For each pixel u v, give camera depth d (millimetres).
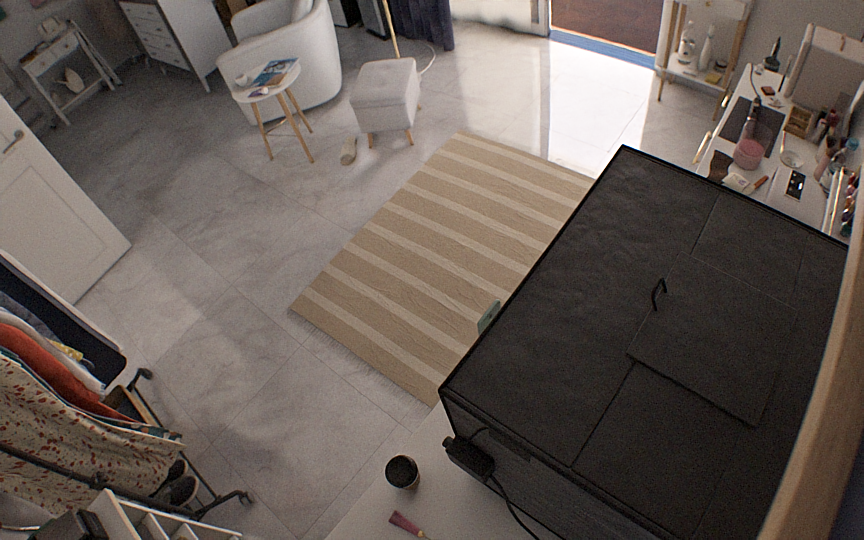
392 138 2869
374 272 2299
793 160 1281
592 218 654
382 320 2138
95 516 1011
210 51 3543
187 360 2217
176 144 3395
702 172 1323
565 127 2655
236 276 2467
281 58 2781
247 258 2526
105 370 1631
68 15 3913
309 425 1917
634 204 654
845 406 193
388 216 2490
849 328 215
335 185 2719
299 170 2867
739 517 403
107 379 1654
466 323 2050
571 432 496
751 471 425
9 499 1176
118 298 2566
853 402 193
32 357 1071
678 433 468
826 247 549
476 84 3051
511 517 893
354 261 2361
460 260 2245
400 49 3515
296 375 2063
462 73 3158
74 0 3883
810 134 1334
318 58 2881
